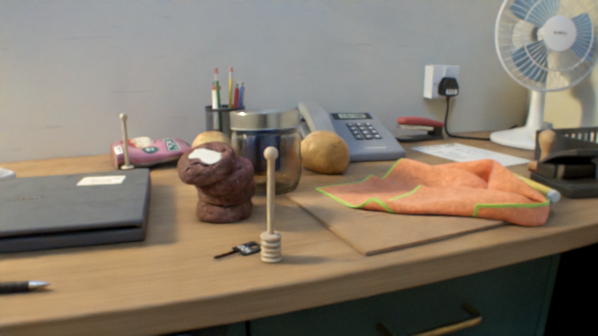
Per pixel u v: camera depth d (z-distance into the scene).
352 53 1.025
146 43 0.869
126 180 0.590
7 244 0.415
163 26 0.872
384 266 0.406
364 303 0.456
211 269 0.397
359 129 0.896
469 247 0.441
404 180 0.659
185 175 0.473
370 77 1.057
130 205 0.487
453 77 1.093
